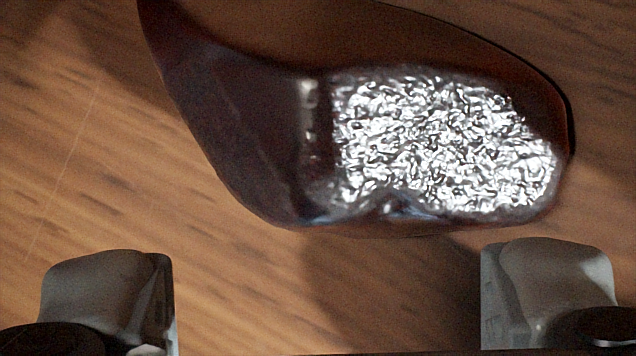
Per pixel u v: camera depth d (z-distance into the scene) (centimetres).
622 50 24.2
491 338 18.0
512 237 25.5
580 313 16.8
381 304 26.9
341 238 27.2
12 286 31.5
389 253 26.7
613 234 24.5
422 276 26.4
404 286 26.6
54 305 17.7
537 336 16.8
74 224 30.5
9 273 31.6
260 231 28.1
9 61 31.0
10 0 30.8
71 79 30.2
